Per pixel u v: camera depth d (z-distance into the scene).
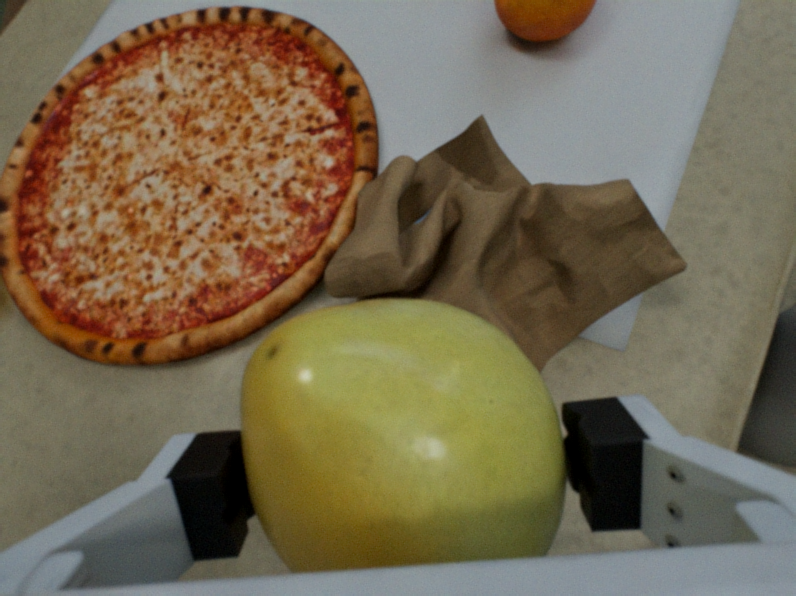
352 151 0.352
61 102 0.417
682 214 0.306
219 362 0.329
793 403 0.315
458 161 0.318
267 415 0.077
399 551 0.074
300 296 0.321
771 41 0.331
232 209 0.354
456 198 0.274
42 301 0.358
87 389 0.340
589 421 0.090
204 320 0.331
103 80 0.418
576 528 0.264
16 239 0.379
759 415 0.360
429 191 0.314
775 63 0.326
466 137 0.315
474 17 0.378
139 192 0.371
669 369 0.280
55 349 0.354
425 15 0.387
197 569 0.291
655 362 0.282
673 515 0.080
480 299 0.255
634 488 0.086
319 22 0.405
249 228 0.344
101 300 0.348
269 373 0.079
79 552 0.071
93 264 0.359
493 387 0.081
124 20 0.447
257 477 0.083
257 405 0.079
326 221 0.338
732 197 0.304
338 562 0.077
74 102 0.416
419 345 0.082
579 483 0.093
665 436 0.083
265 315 0.319
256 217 0.347
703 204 0.305
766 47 0.330
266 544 0.289
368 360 0.078
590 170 0.323
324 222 0.338
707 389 0.274
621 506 0.087
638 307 0.291
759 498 0.067
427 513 0.073
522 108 0.346
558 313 0.280
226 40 0.407
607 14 0.358
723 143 0.315
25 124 0.428
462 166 0.321
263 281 0.331
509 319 0.282
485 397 0.079
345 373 0.077
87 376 0.343
